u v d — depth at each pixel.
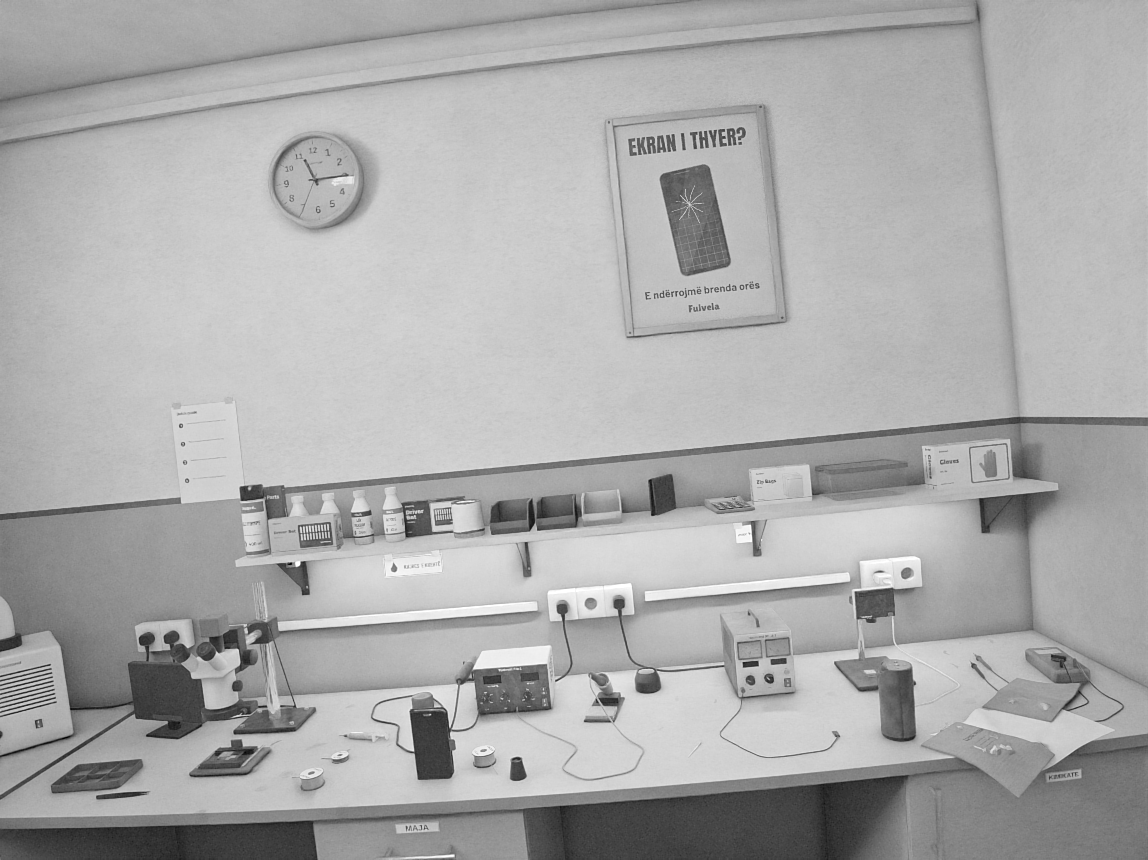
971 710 1.605
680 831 2.129
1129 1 1.434
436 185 2.092
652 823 2.131
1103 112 1.563
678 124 2.053
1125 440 1.615
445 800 1.456
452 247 2.097
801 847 2.116
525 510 2.071
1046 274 1.852
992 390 2.050
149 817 1.481
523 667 1.871
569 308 2.089
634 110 2.063
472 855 1.476
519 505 2.071
